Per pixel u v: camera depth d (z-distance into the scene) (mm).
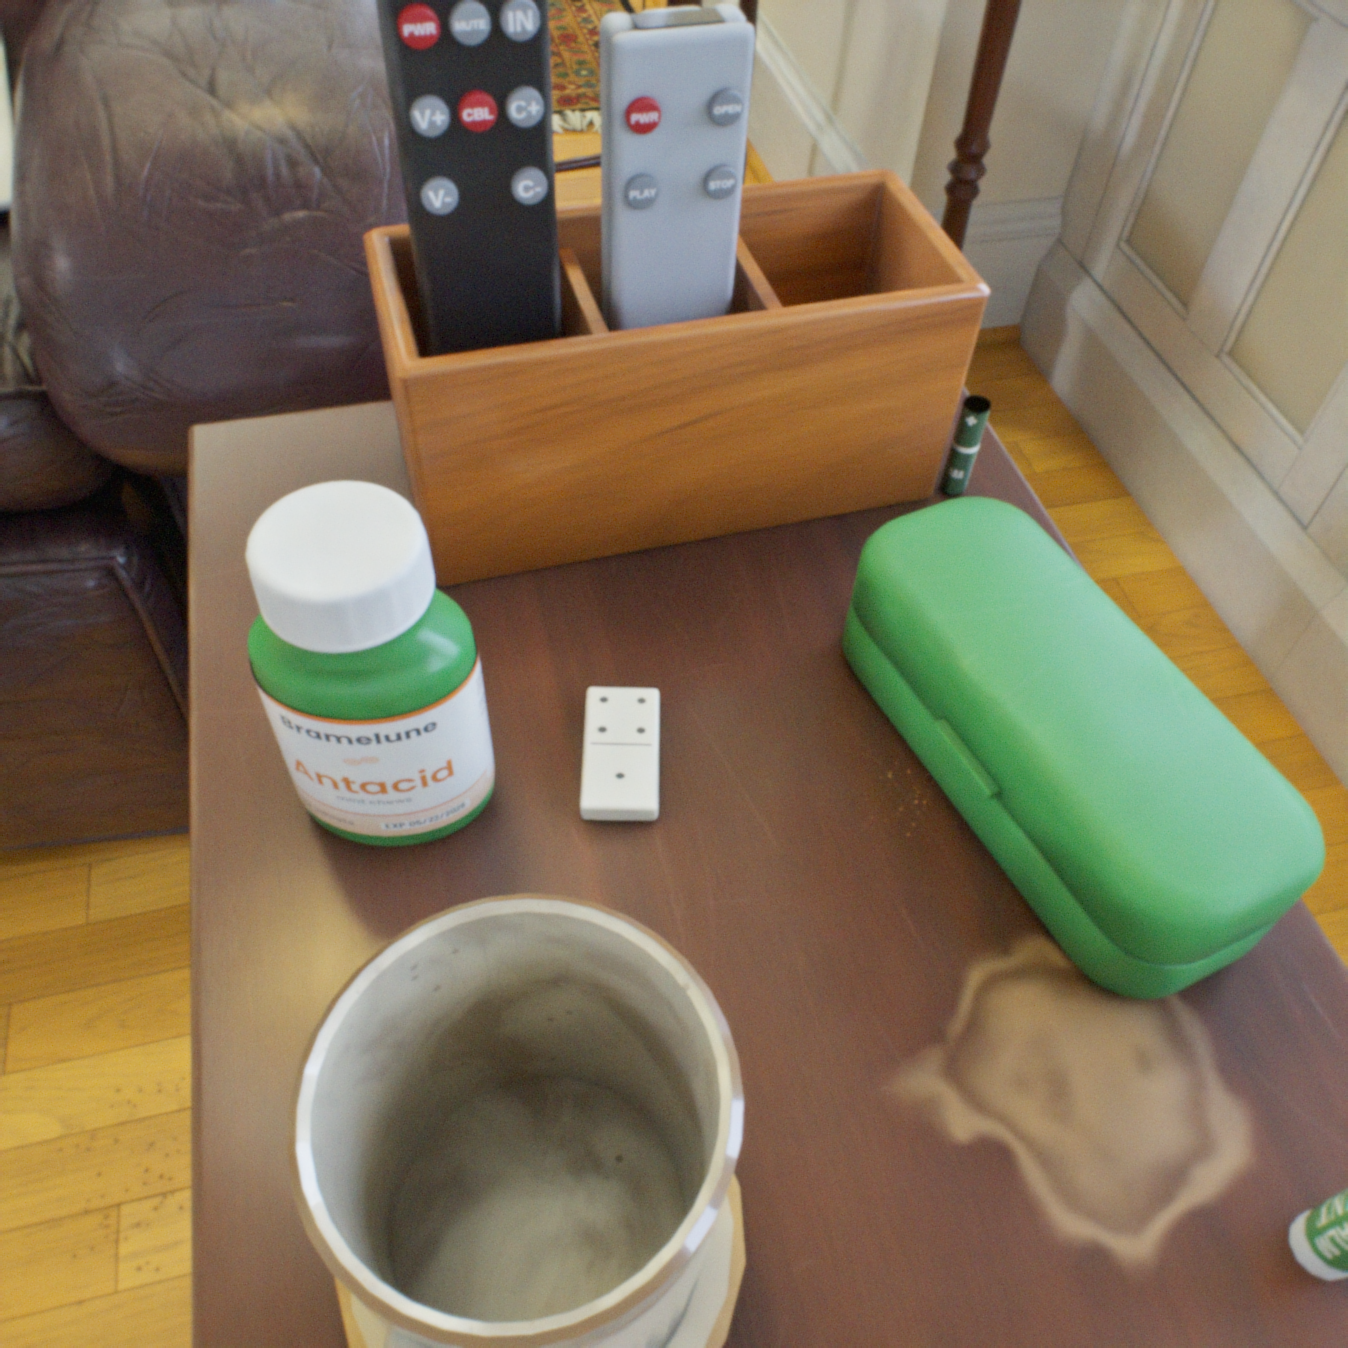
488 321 391
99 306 546
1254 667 1161
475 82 331
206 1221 289
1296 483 1090
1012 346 1486
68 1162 826
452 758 329
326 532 284
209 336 555
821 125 1500
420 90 328
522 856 357
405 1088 263
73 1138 836
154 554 752
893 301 386
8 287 630
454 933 235
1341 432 1028
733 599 427
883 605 368
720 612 423
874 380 408
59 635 684
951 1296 285
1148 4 1172
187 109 544
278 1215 290
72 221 538
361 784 326
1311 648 1085
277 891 346
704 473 418
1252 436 1136
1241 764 324
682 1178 283
